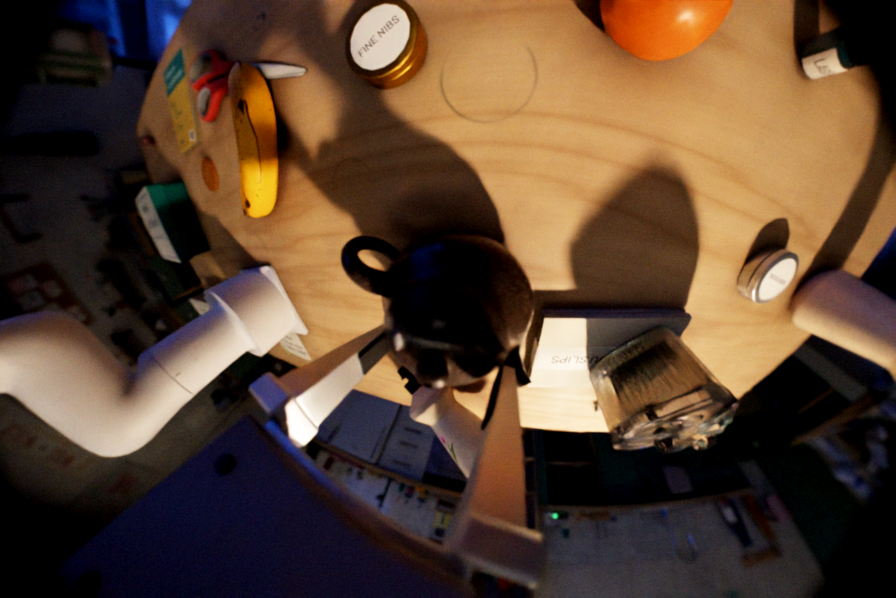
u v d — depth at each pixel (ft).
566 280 0.443
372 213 0.476
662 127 0.205
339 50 0.253
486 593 2.398
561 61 0.205
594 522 3.454
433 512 4.419
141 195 0.463
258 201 0.434
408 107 0.316
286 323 0.799
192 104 0.334
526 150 0.318
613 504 2.948
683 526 2.334
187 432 4.429
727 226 0.233
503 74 0.245
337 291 0.676
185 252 0.675
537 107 0.266
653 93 0.179
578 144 0.282
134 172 2.170
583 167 0.302
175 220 0.588
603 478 3.588
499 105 0.281
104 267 2.088
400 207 0.451
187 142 0.424
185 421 4.456
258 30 0.212
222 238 0.724
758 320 0.280
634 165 0.264
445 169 0.378
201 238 0.754
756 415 3.165
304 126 0.370
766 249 0.196
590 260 0.399
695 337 0.396
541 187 0.349
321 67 0.278
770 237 0.186
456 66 0.253
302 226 0.553
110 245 2.197
